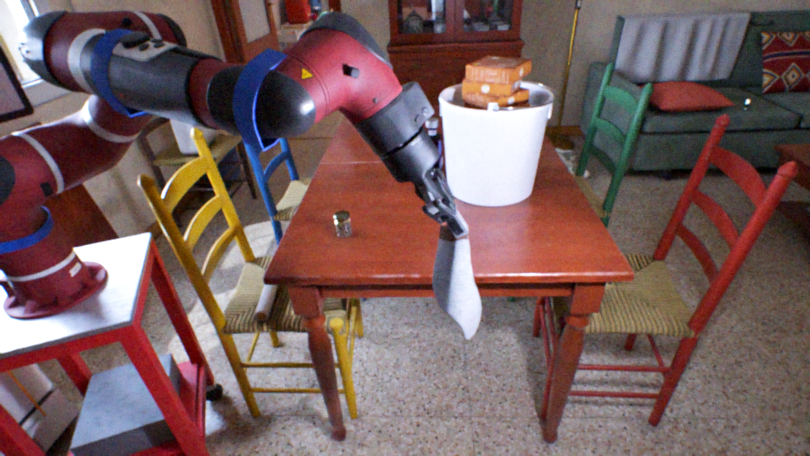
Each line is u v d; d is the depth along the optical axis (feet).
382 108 1.804
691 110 8.910
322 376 4.177
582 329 3.770
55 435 4.776
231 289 7.134
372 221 3.952
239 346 6.073
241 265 7.682
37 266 3.116
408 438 4.817
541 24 10.710
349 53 1.664
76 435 3.859
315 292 3.566
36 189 2.805
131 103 1.745
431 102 10.441
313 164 11.272
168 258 7.963
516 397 5.195
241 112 1.499
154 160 8.043
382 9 10.659
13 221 2.850
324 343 3.973
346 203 4.260
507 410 5.054
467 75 3.749
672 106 8.786
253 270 5.067
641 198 9.054
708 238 7.753
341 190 4.500
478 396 5.229
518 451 4.639
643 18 9.906
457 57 9.856
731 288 6.631
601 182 9.733
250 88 1.459
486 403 5.144
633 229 8.098
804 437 4.631
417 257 3.458
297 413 5.142
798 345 5.663
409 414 5.066
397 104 1.819
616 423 4.859
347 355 4.462
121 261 3.745
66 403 4.903
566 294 3.579
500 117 3.557
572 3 10.435
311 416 5.100
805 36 9.766
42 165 2.786
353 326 5.445
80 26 1.860
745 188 3.637
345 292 3.658
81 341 3.079
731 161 3.859
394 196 4.338
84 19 1.997
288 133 1.563
